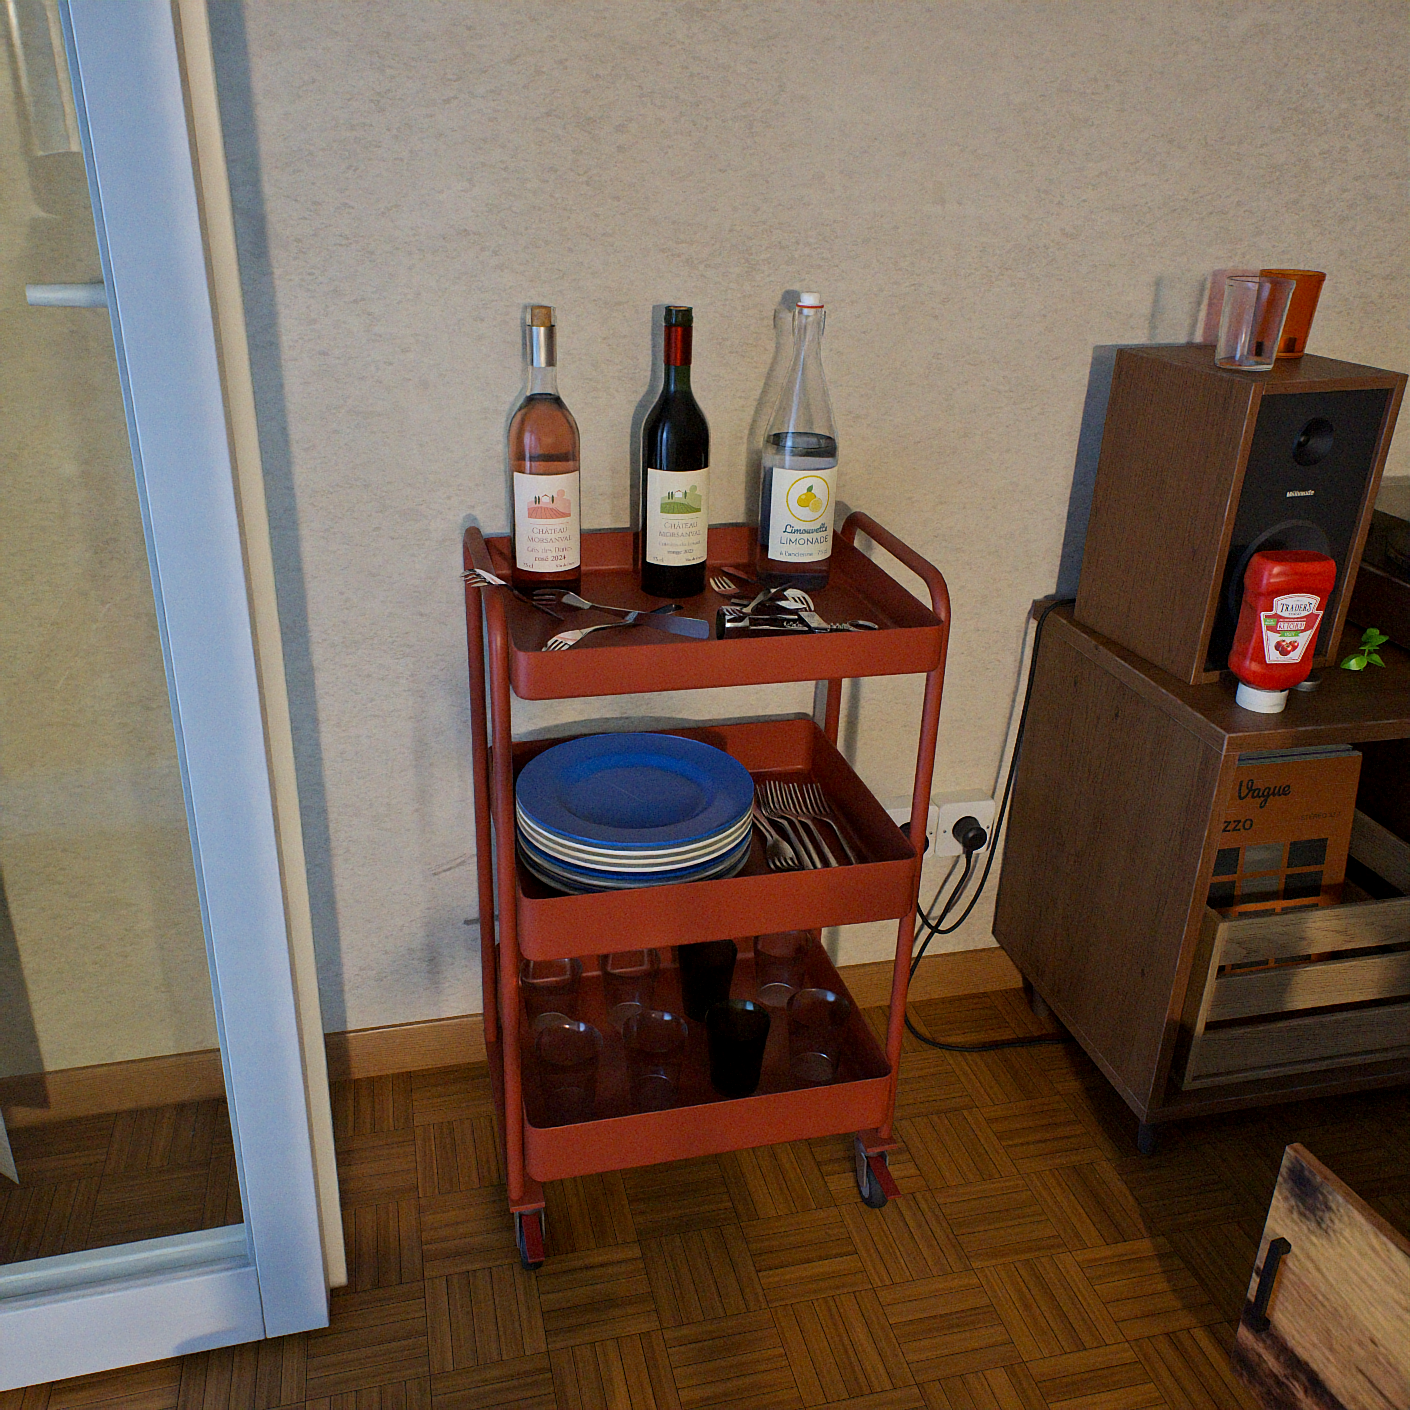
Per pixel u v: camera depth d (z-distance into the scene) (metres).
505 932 1.276
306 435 1.384
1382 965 1.566
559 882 1.336
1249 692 1.372
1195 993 1.528
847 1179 1.581
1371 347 1.665
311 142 1.276
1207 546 1.384
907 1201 1.553
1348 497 1.414
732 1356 1.352
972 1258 1.479
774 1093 1.408
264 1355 1.339
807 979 1.714
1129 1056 1.561
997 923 1.876
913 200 1.444
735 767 1.456
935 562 1.635
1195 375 1.373
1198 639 1.413
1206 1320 1.417
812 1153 1.619
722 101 1.353
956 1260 1.476
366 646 1.495
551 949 1.259
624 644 1.276
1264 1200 1.578
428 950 1.681
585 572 1.474
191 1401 1.291
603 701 1.598
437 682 1.534
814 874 1.302
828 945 1.842
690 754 1.488
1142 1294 1.444
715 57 1.335
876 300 1.479
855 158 1.410
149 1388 1.303
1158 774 1.457
